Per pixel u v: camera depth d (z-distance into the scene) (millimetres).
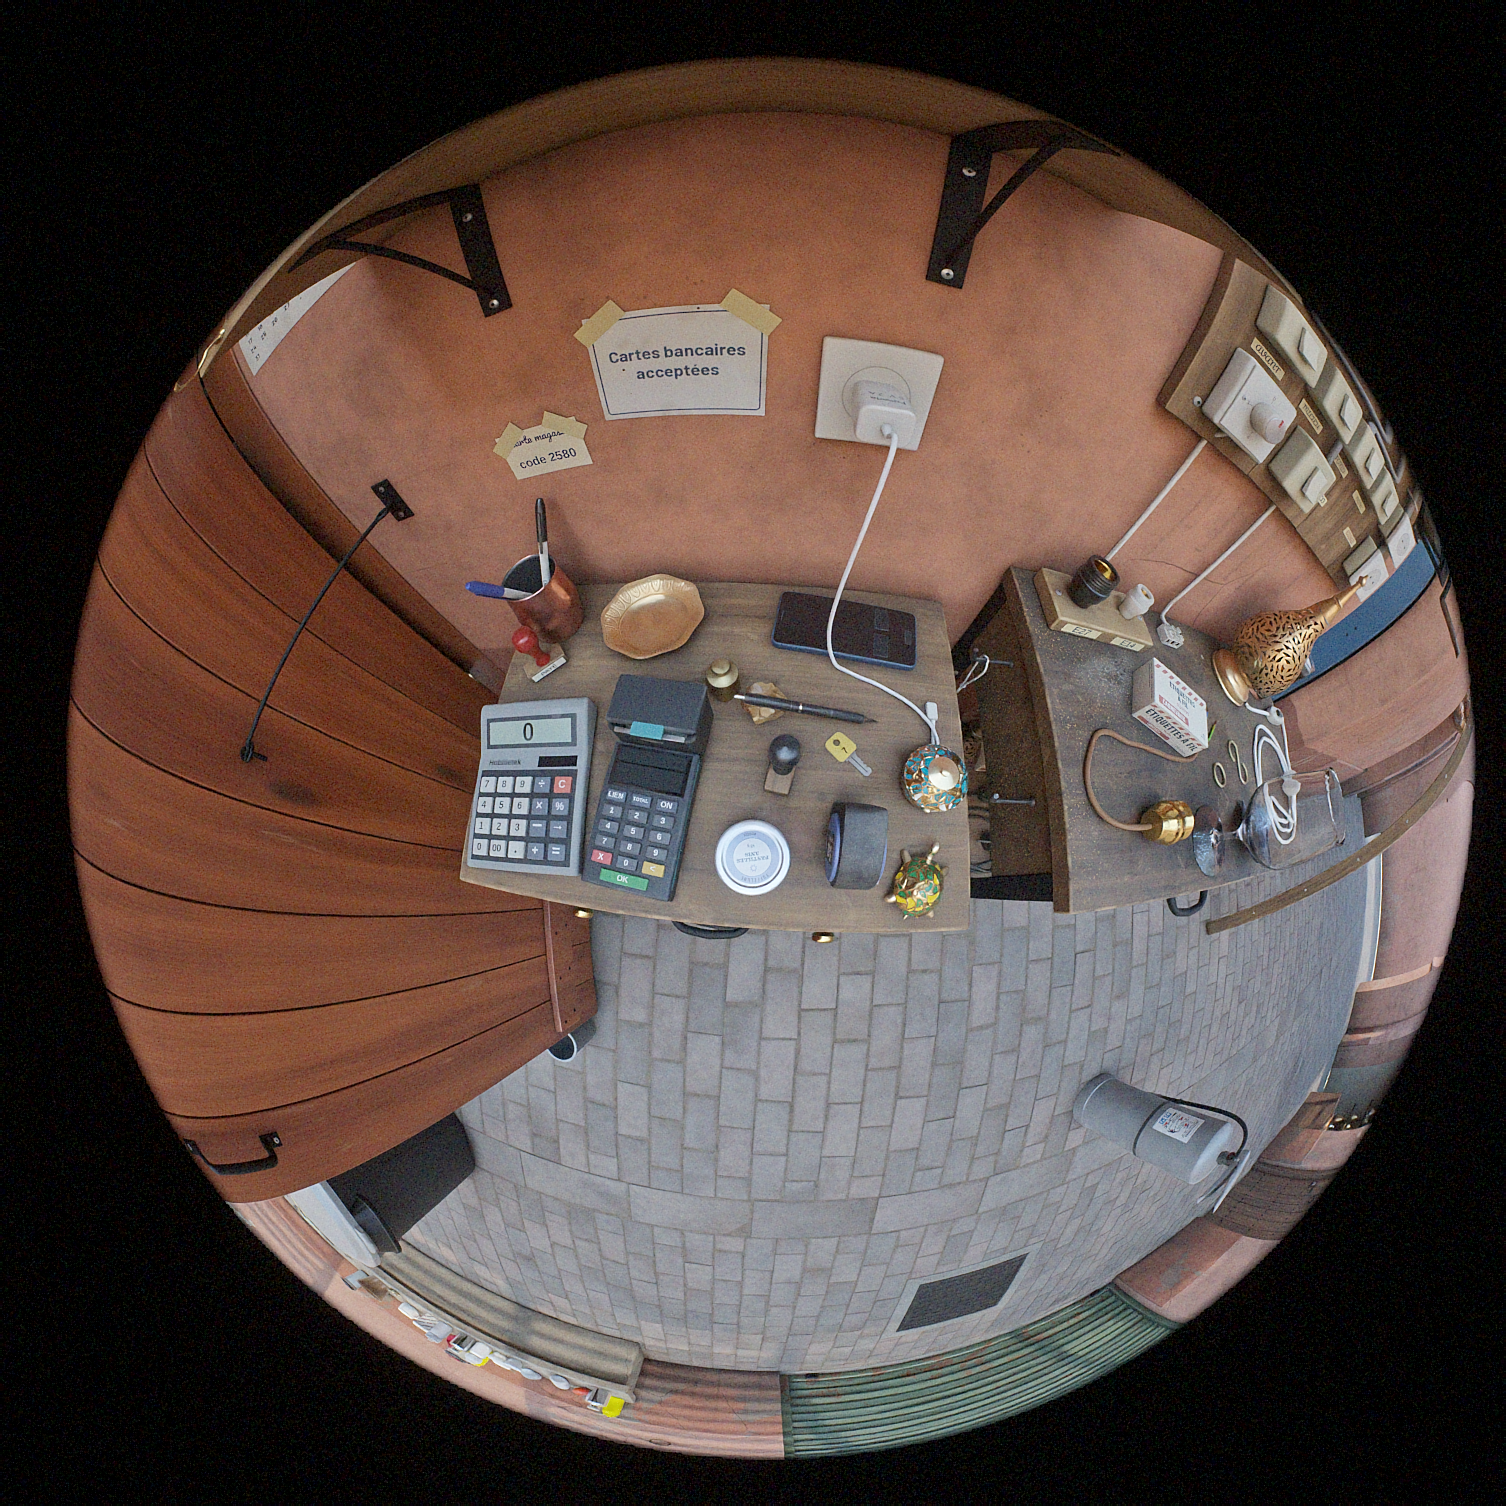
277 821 207
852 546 364
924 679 379
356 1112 170
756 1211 718
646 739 314
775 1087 874
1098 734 282
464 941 497
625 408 222
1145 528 247
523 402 200
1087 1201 598
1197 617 327
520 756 334
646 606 402
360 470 201
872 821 260
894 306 139
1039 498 263
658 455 269
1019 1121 795
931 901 290
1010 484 258
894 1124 826
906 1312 458
